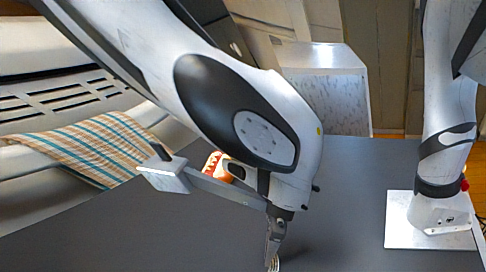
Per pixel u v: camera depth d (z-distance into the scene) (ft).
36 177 1.760
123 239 1.472
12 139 1.622
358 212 1.749
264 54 4.485
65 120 1.891
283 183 0.976
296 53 3.325
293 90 0.820
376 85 6.936
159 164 0.825
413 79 6.453
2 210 1.662
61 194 1.822
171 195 1.759
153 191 1.771
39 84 1.846
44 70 1.859
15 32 1.828
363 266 1.394
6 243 1.424
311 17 6.786
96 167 1.821
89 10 0.613
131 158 1.972
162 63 0.590
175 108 0.650
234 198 0.992
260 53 4.484
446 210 1.391
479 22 0.651
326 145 2.466
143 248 1.435
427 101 0.966
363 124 3.828
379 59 6.472
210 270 1.346
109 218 1.574
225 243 1.486
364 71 3.274
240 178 1.009
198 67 0.597
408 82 6.882
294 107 0.827
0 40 1.768
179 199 1.738
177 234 1.518
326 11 6.689
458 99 0.971
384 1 5.747
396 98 7.224
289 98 0.810
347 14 5.891
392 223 1.633
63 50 1.949
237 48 3.593
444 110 0.968
